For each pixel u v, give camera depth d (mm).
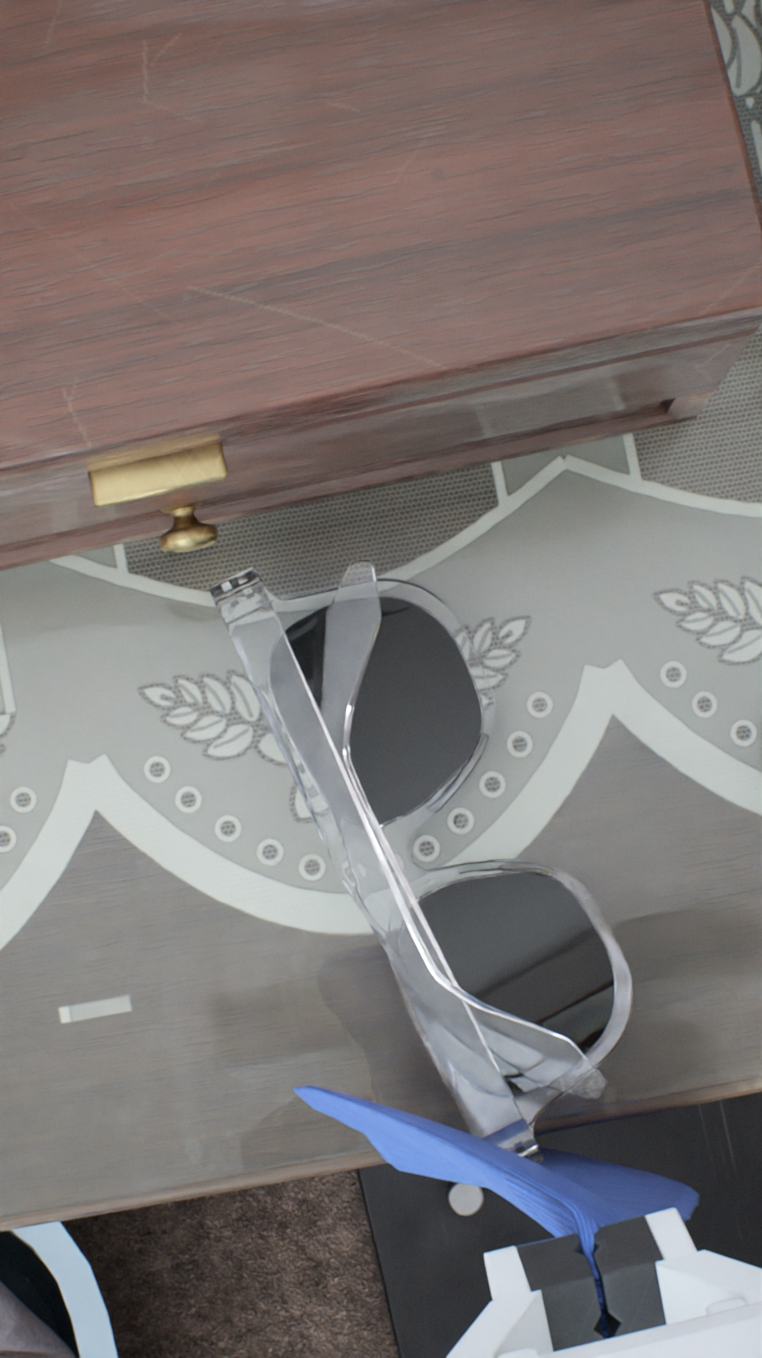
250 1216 1324
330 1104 490
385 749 598
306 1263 1322
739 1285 370
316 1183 1326
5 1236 1312
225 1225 1324
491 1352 366
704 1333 345
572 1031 589
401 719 598
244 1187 602
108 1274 1321
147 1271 1322
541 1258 391
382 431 530
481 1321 376
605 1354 345
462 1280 1310
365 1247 1323
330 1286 1322
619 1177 623
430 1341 1308
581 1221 398
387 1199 1313
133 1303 1320
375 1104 468
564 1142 1316
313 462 549
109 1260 1322
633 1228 394
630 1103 602
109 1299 1320
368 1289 1322
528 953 594
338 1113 503
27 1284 1317
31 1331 1161
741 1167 1315
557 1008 591
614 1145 1316
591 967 592
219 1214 1324
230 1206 1324
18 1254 1316
